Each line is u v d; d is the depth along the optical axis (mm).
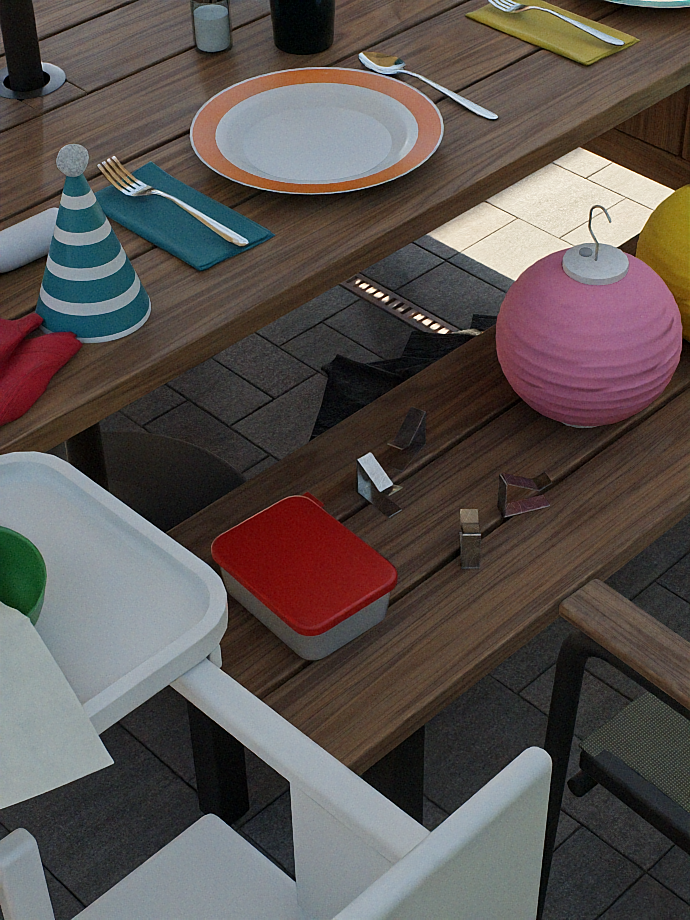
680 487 1717
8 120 1747
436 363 1886
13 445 1345
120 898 1214
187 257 1532
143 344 1439
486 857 879
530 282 1710
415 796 1602
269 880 1223
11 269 1518
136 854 1922
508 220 2936
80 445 2127
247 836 1938
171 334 1450
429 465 1751
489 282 2791
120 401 1413
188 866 1234
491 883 901
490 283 2790
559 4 1932
